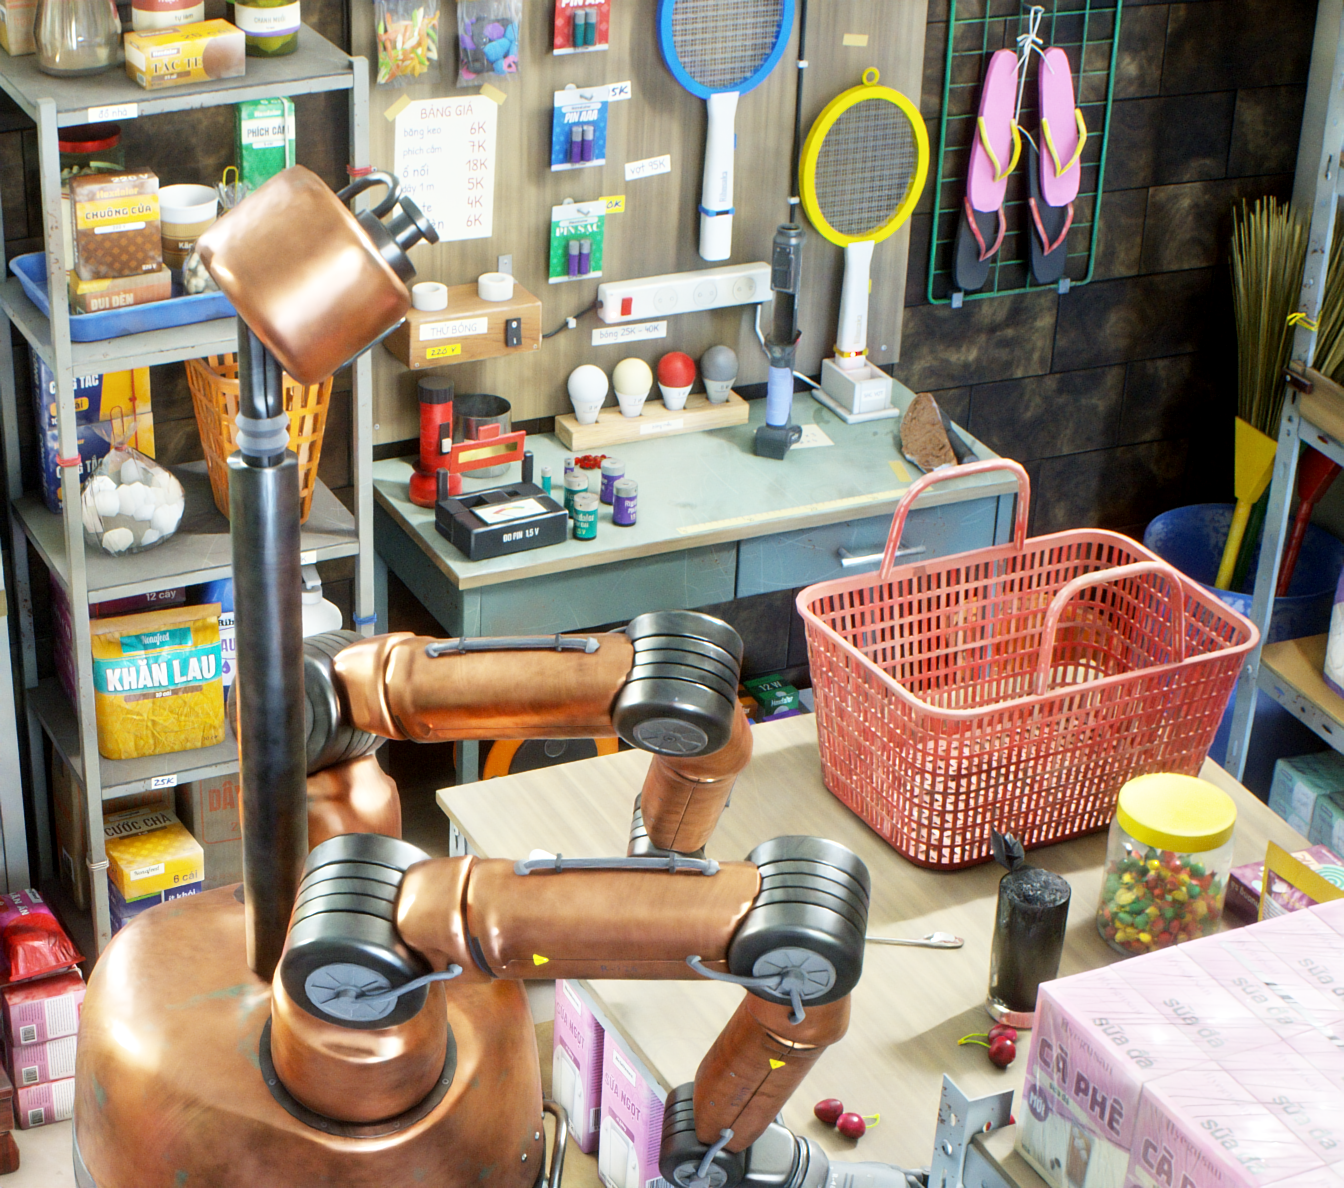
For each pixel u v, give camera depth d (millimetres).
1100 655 3159
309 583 3911
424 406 3972
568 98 3890
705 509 4039
